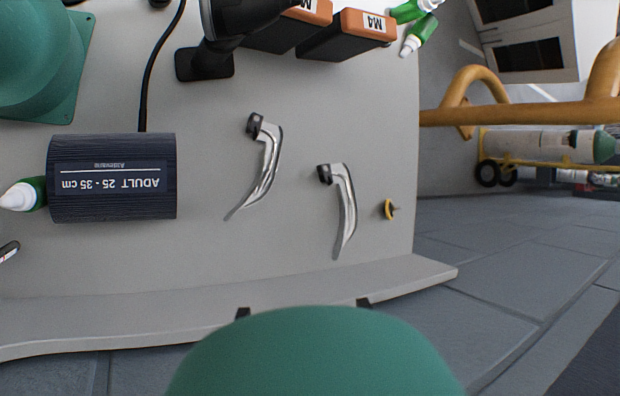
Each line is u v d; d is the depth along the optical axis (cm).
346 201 42.9
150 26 30.1
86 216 26.0
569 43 128.6
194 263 35.7
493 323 31.1
